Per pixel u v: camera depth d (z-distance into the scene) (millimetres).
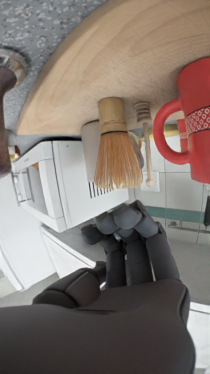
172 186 492
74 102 123
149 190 555
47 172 316
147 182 164
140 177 134
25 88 95
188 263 376
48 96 98
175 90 102
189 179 440
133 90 108
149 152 157
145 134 152
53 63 58
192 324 203
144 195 588
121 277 72
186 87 69
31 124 156
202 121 68
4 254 590
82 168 400
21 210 679
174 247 484
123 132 130
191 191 444
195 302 199
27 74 74
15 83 68
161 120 103
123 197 570
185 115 87
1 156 64
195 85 60
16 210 656
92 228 73
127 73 79
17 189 658
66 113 149
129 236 83
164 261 61
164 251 65
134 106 147
